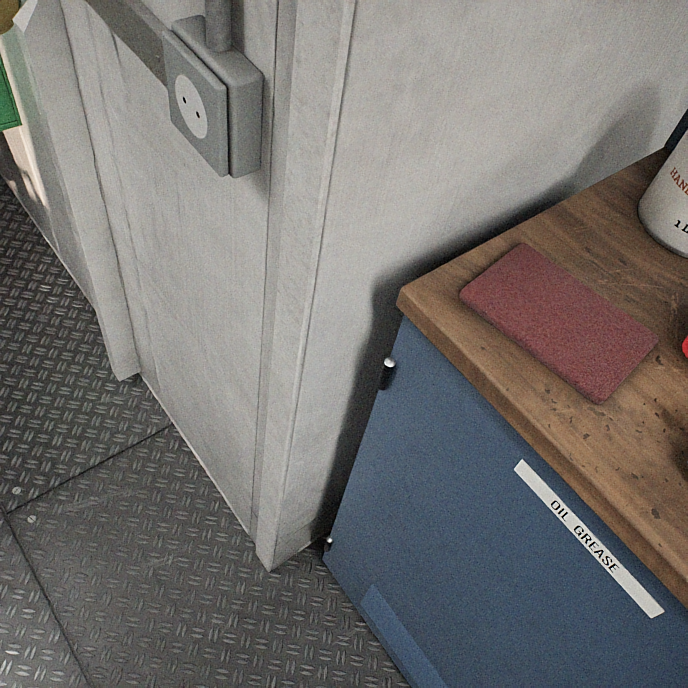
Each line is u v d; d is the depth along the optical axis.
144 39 0.619
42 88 0.865
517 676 0.775
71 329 1.533
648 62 0.688
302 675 1.178
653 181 0.670
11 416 1.393
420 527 0.810
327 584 1.271
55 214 1.430
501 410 0.552
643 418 0.540
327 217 0.526
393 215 0.587
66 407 1.419
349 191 0.518
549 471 0.554
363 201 0.540
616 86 0.681
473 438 0.624
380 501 0.876
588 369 0.551
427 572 0.853
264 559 1.246
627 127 0.779
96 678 1.139
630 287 0.625
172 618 1.206
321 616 1.237
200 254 0.804
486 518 0.672
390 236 0.611
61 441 1.374
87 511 1.298
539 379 0.550
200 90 0.513
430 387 0.646
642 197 0.688
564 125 0.671
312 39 0.425
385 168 0.526
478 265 0.618
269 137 0.542
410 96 0.481
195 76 0.510
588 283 0.621
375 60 0.431
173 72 0.538
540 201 0.776
